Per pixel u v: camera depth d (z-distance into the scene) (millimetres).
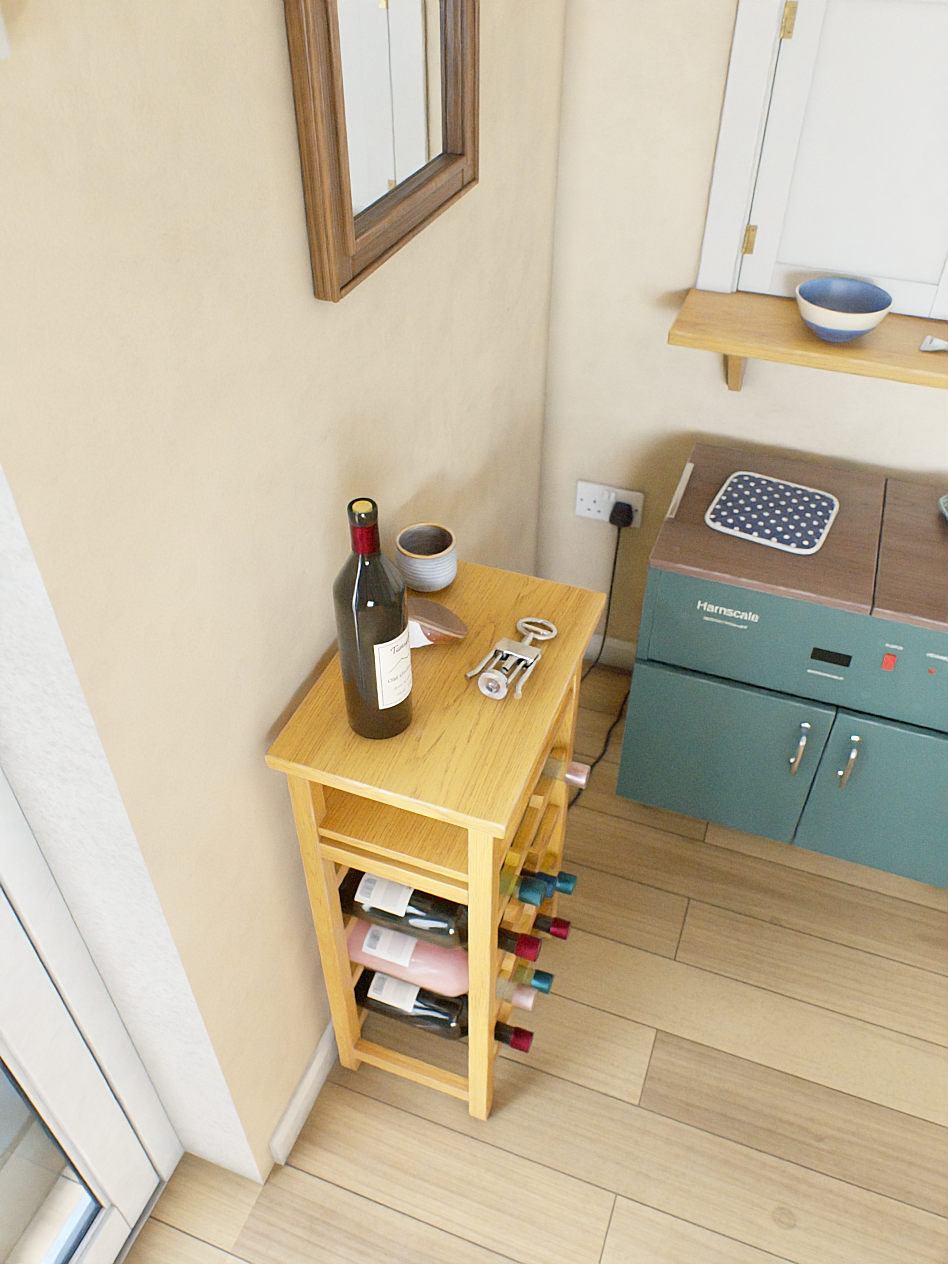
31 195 638
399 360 1267
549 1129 1575
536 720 1159
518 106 1463
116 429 774
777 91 1536
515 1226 1469
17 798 978
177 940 1065
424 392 1376
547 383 1997
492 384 1660
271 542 1057
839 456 1871
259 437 983
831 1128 1576
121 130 701
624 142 1662
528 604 1320
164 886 1012
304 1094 1554
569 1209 1486
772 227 1663
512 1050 1673
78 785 914
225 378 901
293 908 1363
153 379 803
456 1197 1499
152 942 1080
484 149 1374
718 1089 1623
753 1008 1730
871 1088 1624
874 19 1441
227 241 854
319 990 1547
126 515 811
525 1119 1587
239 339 908
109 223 712
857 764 1700
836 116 1536
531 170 1590
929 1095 1615
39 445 698
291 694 1195
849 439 1843
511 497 1946
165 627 904
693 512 1702
